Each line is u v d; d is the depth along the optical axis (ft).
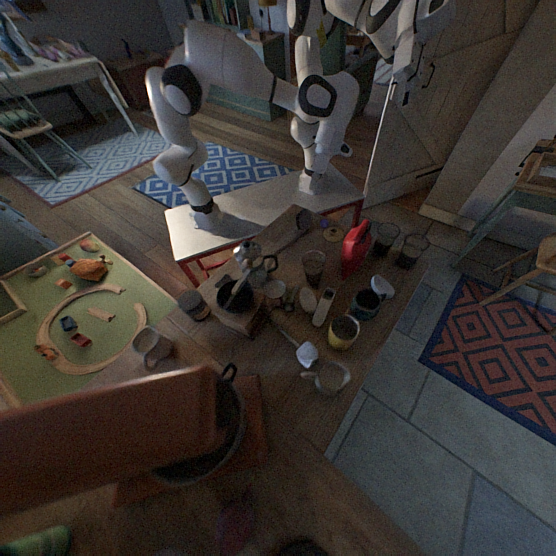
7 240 4.684
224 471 1.720
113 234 7.828
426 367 4.971
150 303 4.055
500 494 3.913
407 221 7.441
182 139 2.857
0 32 8.417
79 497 1.801
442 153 7.302
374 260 2.860
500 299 5.744
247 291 2.214
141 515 1.717
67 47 9.631
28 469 0.980
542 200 4.385
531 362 4.932
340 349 2.207
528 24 4.387
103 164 10.271
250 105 12.032
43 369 3.526
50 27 11.122
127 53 13.068
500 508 3.835
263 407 1.977
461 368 4.913
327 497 1.696
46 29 11.071
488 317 5.504
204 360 2.287
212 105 13.382
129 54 12.544
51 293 4.283
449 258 6.540
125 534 1.678
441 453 4.185
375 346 2.273
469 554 3.605
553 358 4.964
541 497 3.902
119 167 10.103
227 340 2.389
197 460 1.658
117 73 12.131
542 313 5.501
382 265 2.811
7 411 1.114
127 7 12.501
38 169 10.116
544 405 4.521
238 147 10.671
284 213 3.432
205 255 3.905
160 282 6.616
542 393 4.627
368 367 2.167
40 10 10.646
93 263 4.251
